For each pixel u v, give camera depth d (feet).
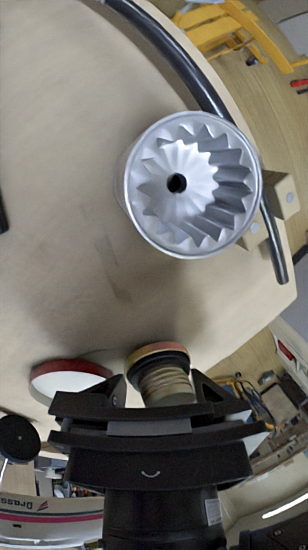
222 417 0.305
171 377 0.370
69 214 0.285
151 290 0.407
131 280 0.381
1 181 0.218
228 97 0.246
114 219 0.313
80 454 0.193
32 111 0.180
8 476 1.768
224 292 0.478
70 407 0.264
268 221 0.300
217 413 0.312
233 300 0.505
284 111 2.477
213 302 0.483
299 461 6.600
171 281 0.411
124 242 0.339
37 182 0.242
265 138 2.731
